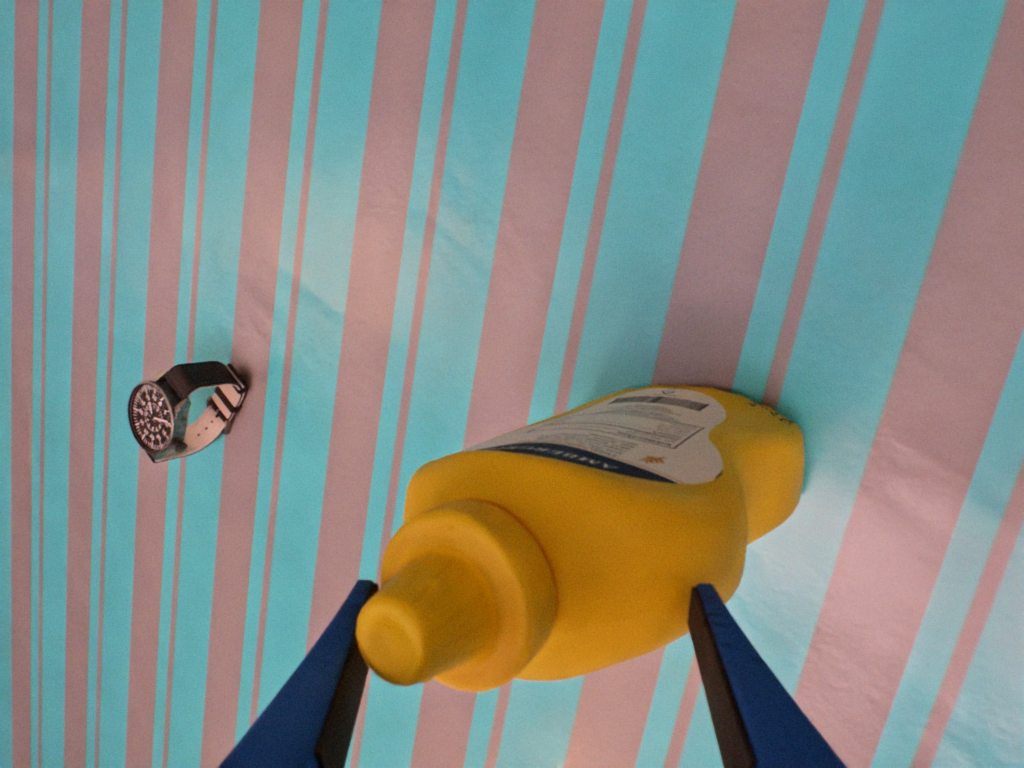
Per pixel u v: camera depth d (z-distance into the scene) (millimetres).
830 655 280
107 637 554
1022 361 237
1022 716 250
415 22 342
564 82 307
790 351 274
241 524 454
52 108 505
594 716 339
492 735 372
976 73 234
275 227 406
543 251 322
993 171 235
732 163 277
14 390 581
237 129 412
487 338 343
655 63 287
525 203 324
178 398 395
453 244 346
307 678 136
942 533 256
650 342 302
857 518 269
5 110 537
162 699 525
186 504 481
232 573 465
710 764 312
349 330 387
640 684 324
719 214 281
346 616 152
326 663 139
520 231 327
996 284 238
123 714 556
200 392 458
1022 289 235
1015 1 226
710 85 277
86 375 524
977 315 242
